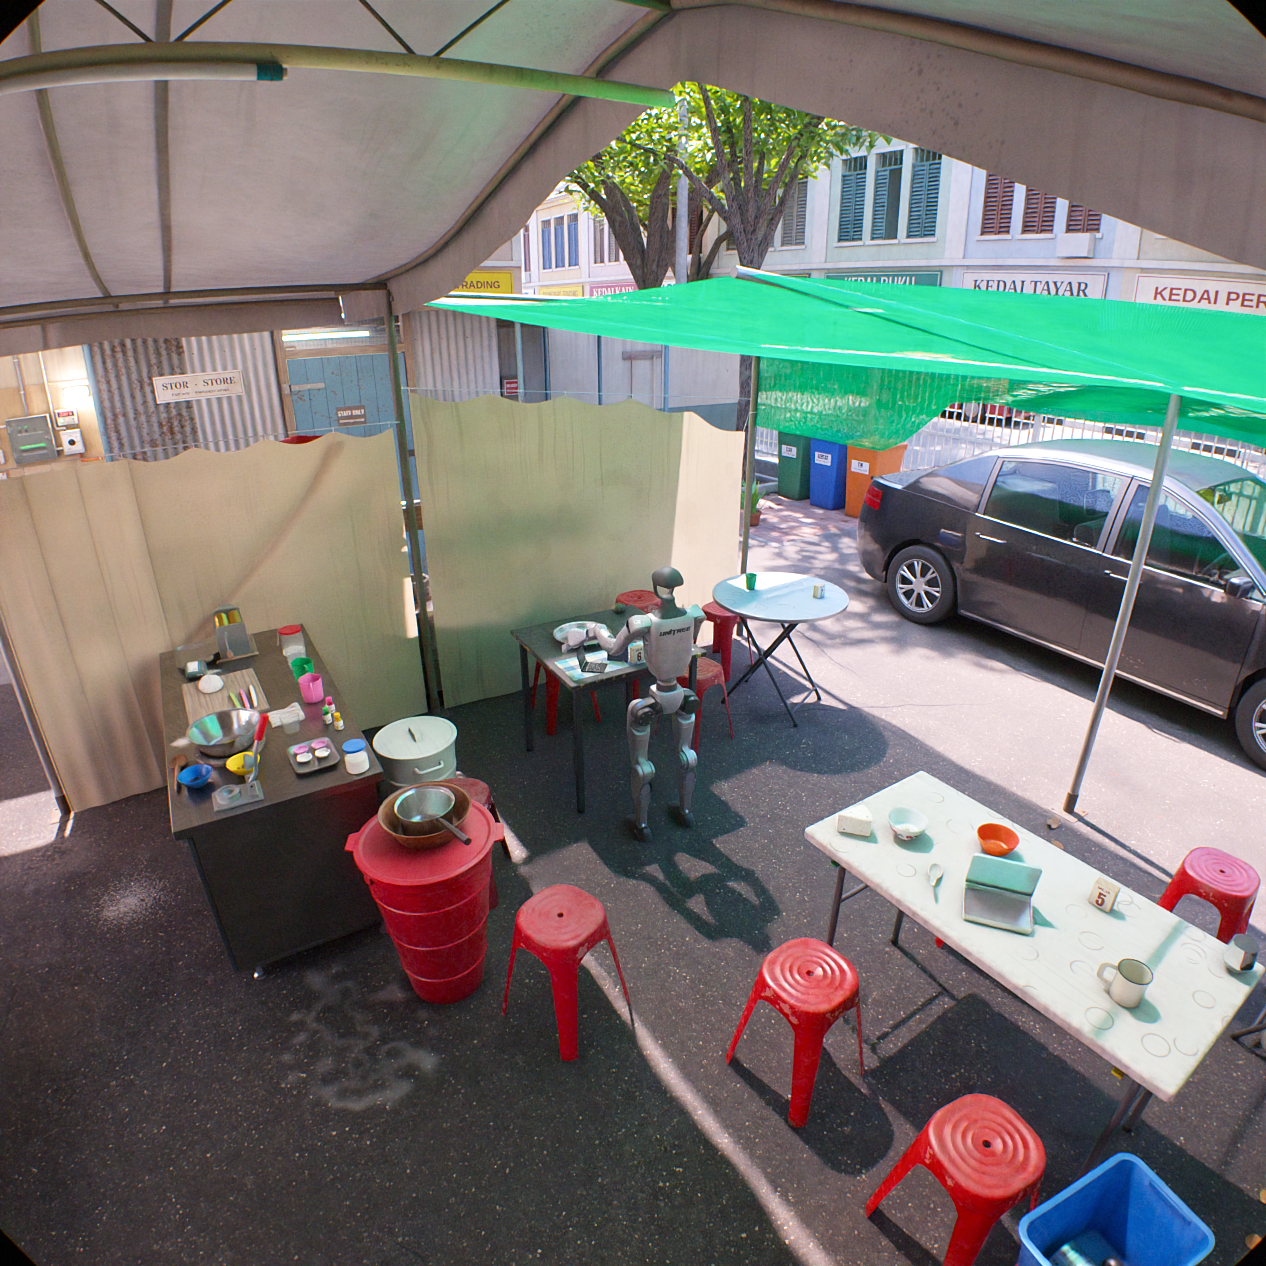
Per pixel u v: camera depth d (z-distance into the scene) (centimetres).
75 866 321.7
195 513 346.8
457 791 258.2
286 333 644.5
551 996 267.2
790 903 310.3
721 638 489.4
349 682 417.8
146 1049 237.5
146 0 114.0
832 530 836.1
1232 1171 189.9
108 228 206.9
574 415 431.8
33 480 300.2
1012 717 451.1
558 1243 188.1
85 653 335.8
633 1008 262.5
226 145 175.3
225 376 544.5
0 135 139.7
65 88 132.9
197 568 355.7
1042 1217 133.1
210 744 257.0
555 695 427.7
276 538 373.3
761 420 494.6
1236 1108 210.3
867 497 618.9
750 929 297.2
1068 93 89.2
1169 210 84.1
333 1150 210.3
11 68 90.1
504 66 131.6
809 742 426.6
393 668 430.3
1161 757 406.5
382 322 595.3
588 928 239.7
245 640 344.2
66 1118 209.2
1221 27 45.1
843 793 381.4
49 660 326.6
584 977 275.3
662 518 491.9
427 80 165.3
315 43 141.8
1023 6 61.3
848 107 120.8
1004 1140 170.4
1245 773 388.4
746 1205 197.8
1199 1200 183.8
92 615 331.9
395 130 186.1
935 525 551.1
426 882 227.3
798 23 123.0
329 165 198.1
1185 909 297.1
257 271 290.2
